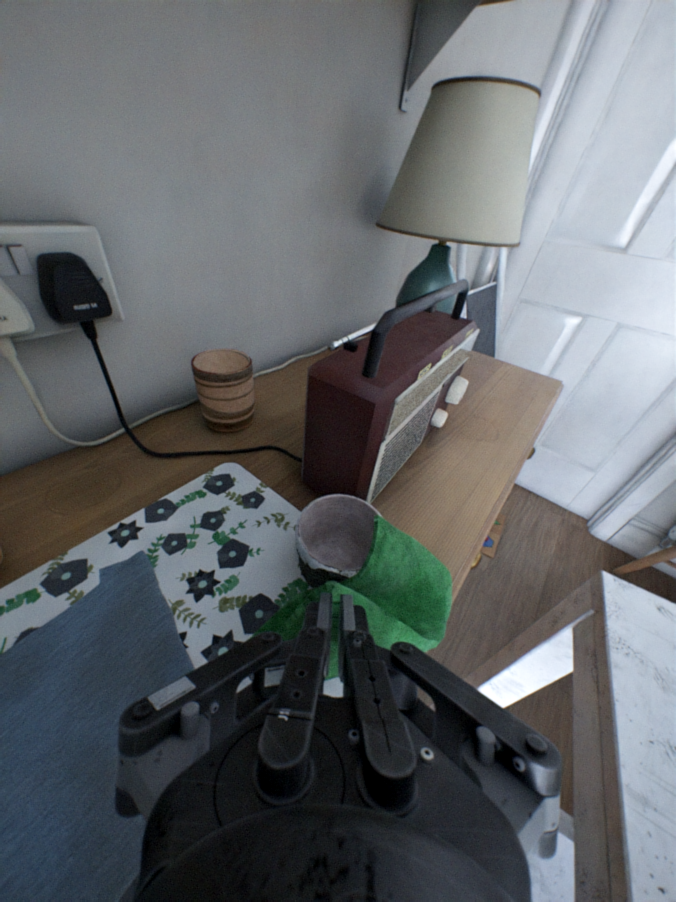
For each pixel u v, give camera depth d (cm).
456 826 7.0
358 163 53.6
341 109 46.5
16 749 18.4
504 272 103.9
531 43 77.1
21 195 27.2
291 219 48.7
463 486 39.5
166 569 27.7
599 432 127.7
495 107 41.6
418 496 37.5
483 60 66.1
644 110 87.7
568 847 49.2
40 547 28.3
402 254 77.1
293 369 59.5
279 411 48.4
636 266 101.2
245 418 43.1
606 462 130.5
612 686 23.7
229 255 43.8
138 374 41.9
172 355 44.3
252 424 45.2
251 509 33.5
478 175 44.5
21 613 24.0
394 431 28.1
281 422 46.2
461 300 38.9
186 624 24.5
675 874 17.1
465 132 43.1
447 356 32.7
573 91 93.2
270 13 34.6
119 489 34.1
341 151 49.9
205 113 34.3
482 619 106.7
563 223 107.9
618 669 24.6
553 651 35.1
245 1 32.5
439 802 7.4
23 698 20.1
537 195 108.3
